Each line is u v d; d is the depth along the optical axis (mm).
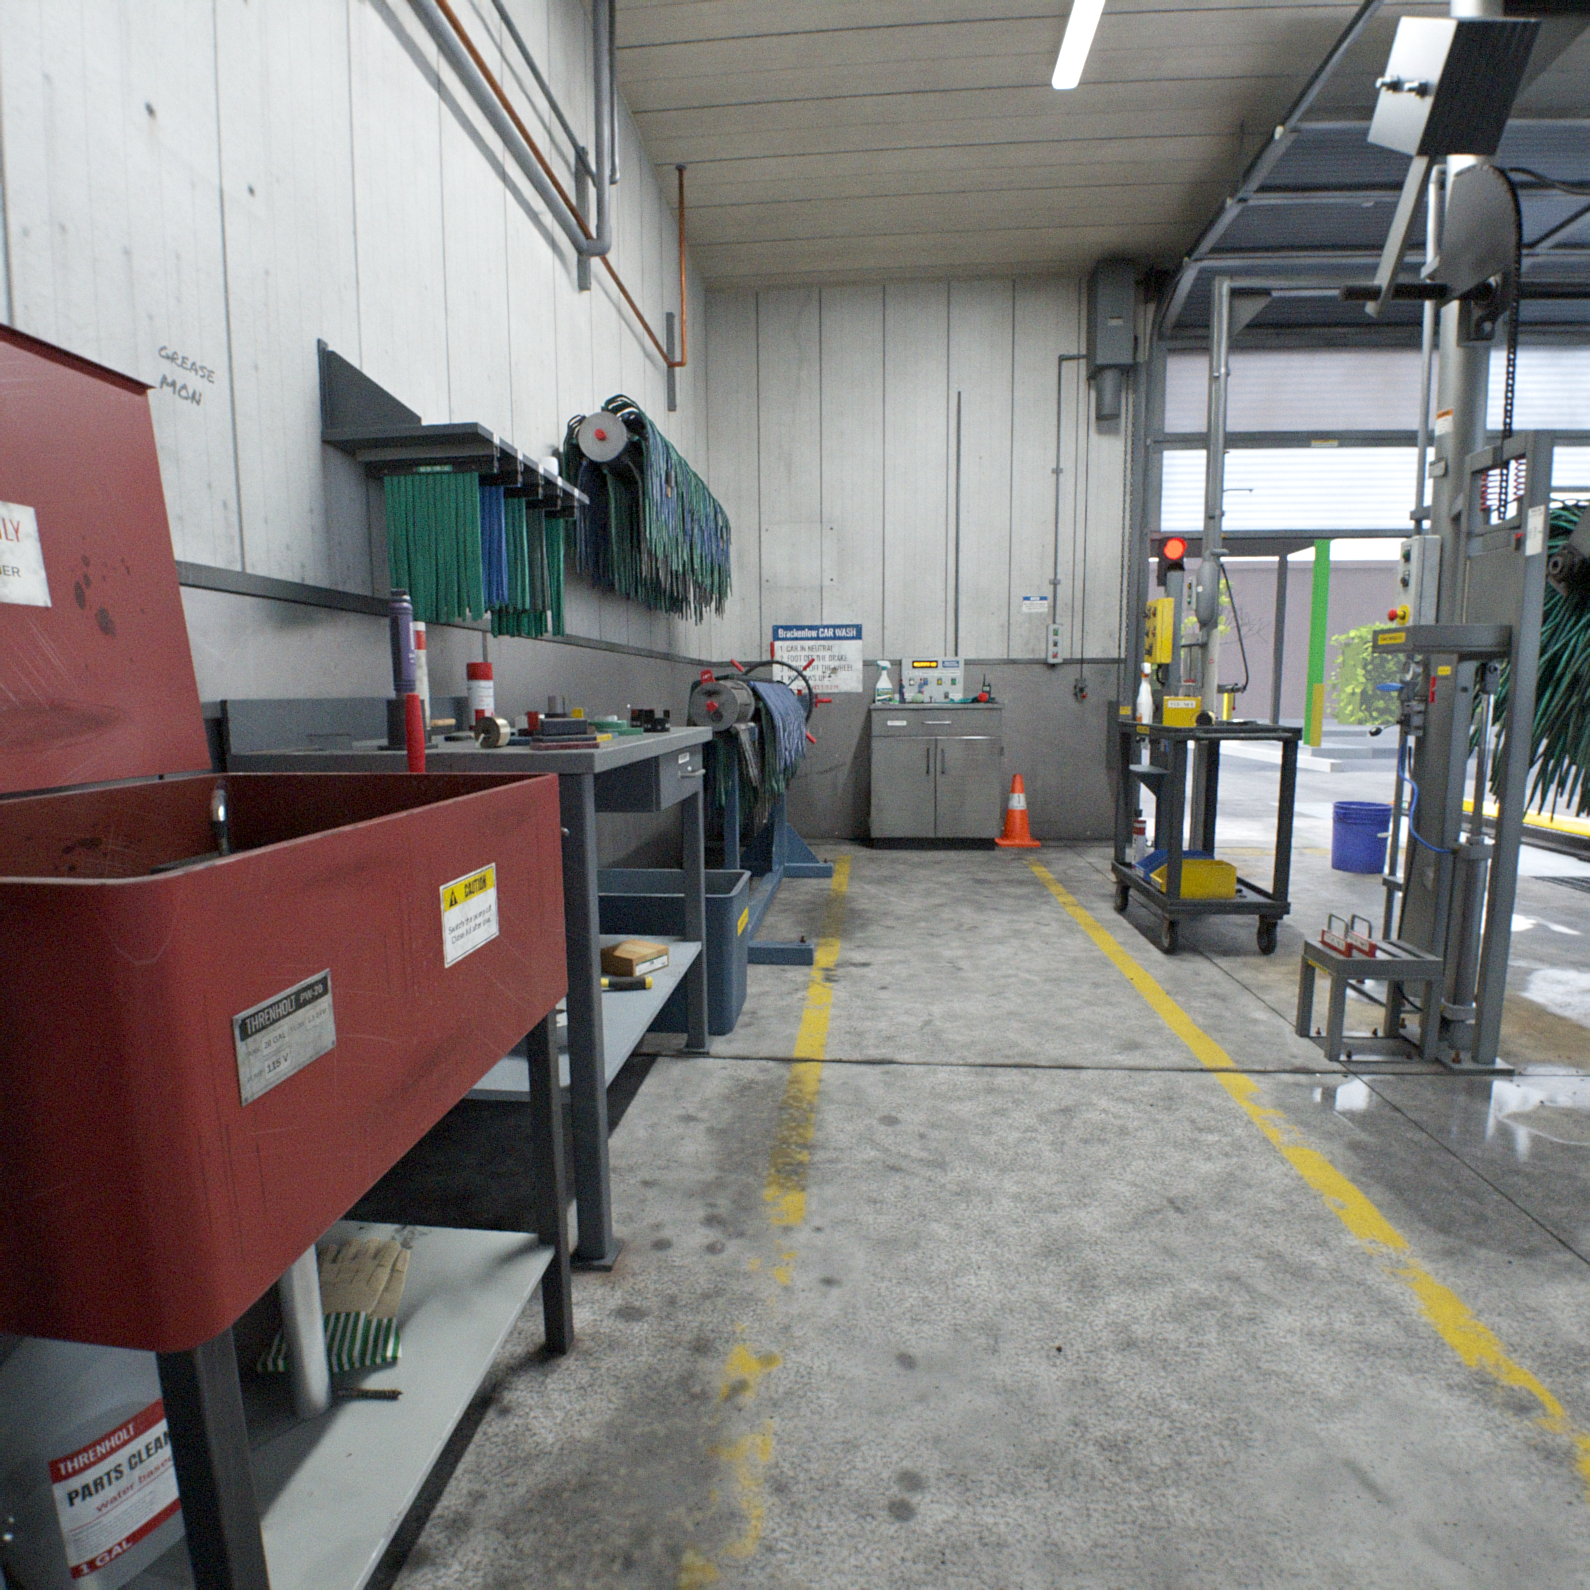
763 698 3216
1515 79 1949
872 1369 1272
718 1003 2547
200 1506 593
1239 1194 1705
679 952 2291
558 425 3031
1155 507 5483
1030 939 3522
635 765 1869
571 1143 1939
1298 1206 1658
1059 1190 1735
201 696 1411
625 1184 1774
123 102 1217
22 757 994
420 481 1786
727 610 5900
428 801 1252
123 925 518
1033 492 5611
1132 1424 1162
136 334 1262
